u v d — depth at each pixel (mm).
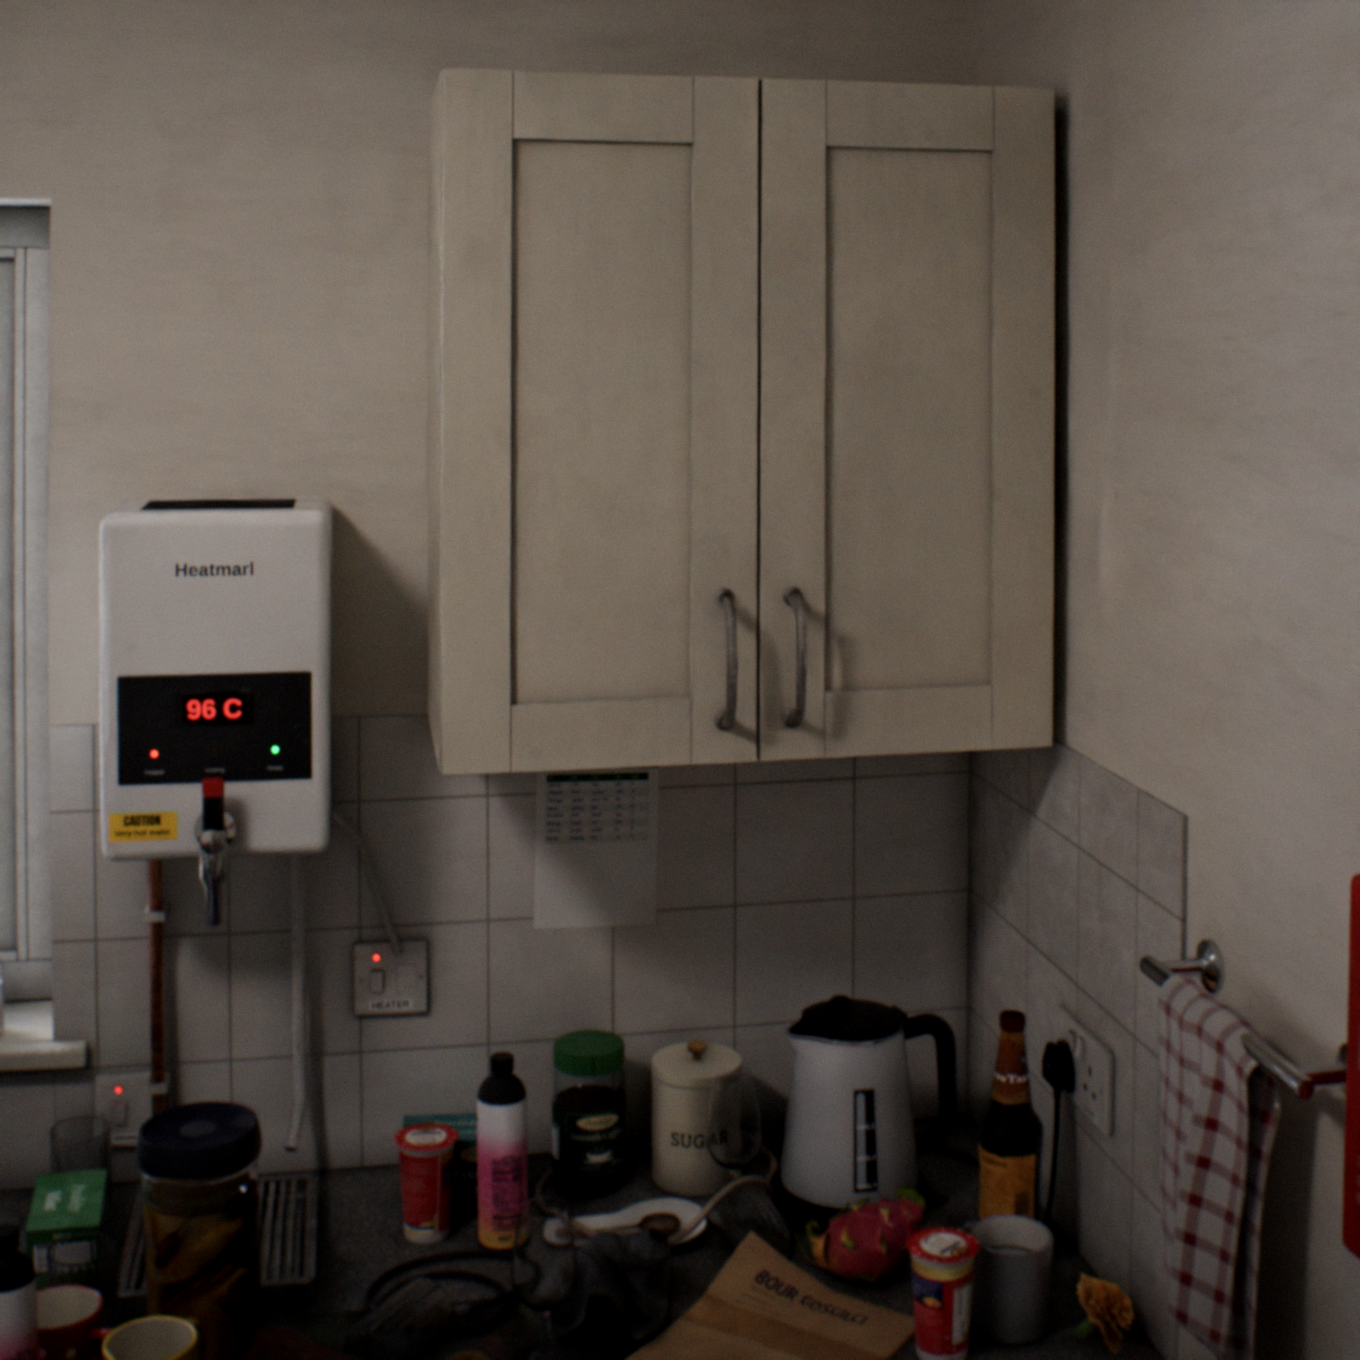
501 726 1846
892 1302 1814
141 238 2076
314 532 1922
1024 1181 1854
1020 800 2107
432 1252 1910
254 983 2086
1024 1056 1876
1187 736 1698
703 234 1896
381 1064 2115
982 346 1967
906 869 2252
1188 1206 1484
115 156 2071
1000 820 2172
